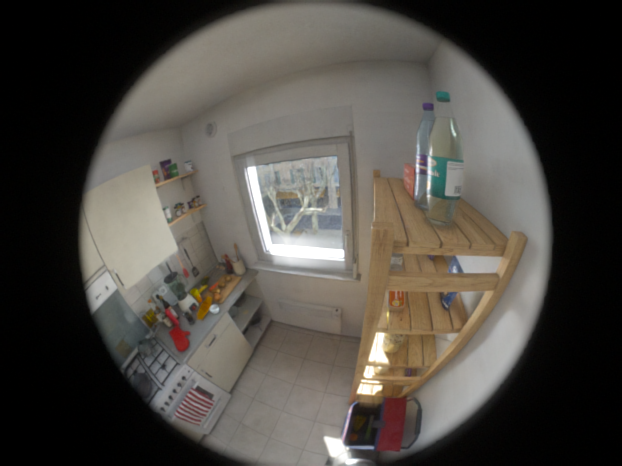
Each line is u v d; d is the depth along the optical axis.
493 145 0.295
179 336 0.971
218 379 1.115
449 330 0.421
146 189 0.824
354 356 1.629
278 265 1.618
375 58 0.623
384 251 0.332
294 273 1.493
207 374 0.979
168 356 0.812
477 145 0.386
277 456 0.665
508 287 0.256
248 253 1.688
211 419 0.818
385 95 0.752
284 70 0.757
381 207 0.519
